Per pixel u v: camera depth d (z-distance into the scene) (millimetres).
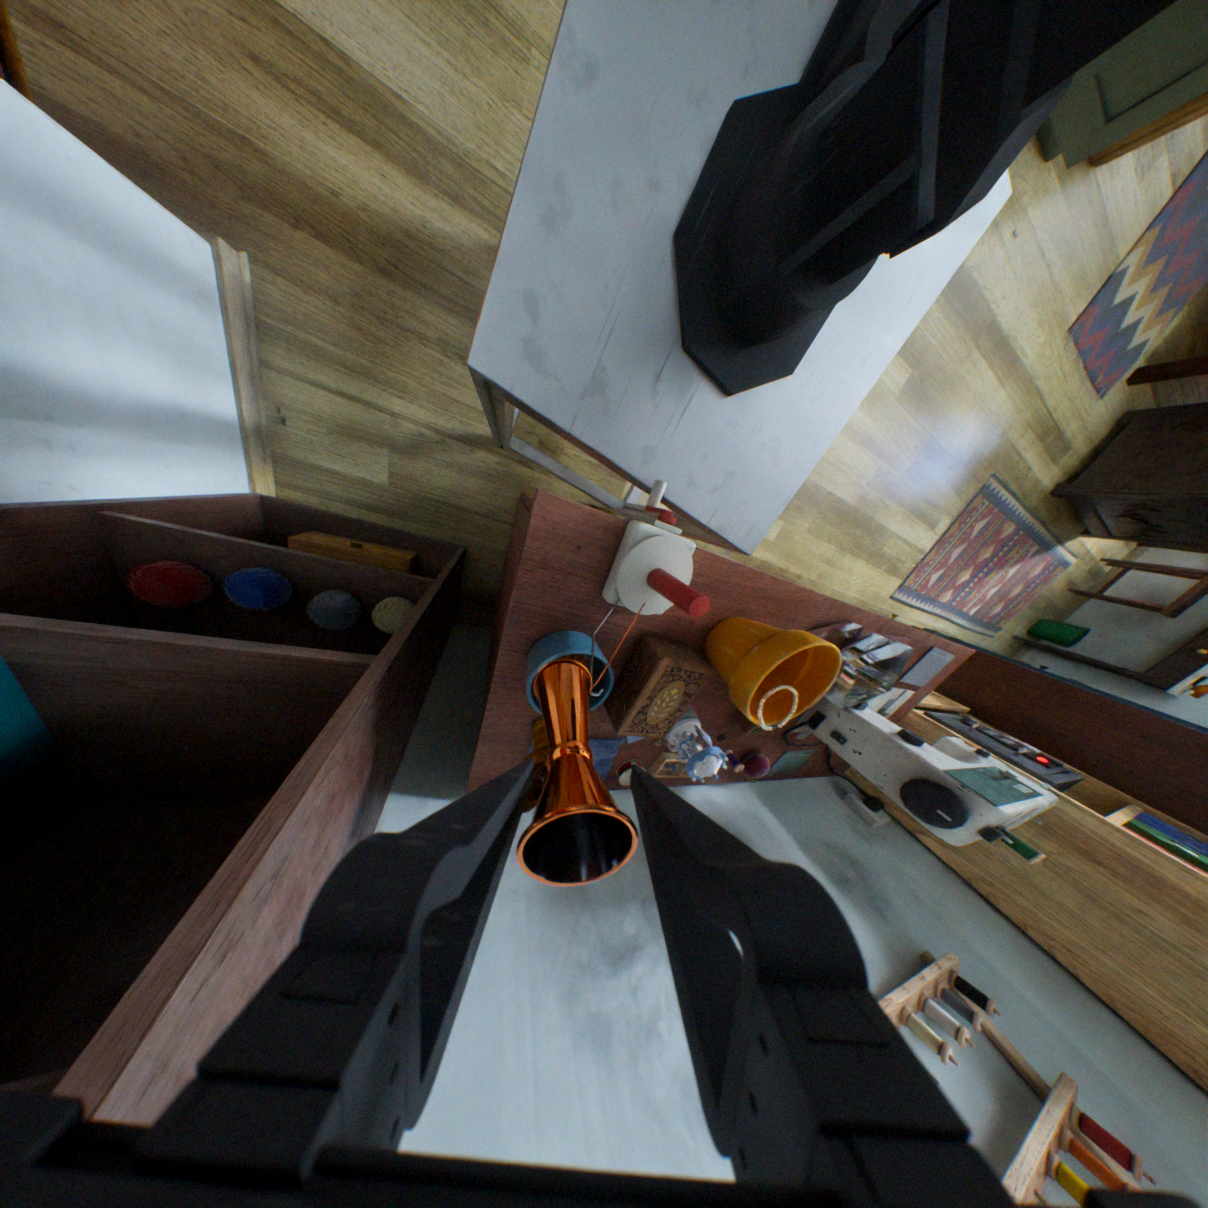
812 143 193
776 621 464
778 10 208
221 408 610
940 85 155
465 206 617
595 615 367
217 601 523
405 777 500
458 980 64
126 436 469
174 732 313
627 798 608
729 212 249
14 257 338
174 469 546
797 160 195
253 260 582
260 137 518
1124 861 531
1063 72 123
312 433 735
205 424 585
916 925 555
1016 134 142
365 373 705
